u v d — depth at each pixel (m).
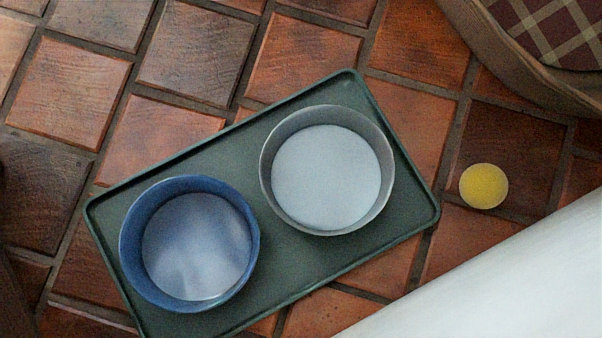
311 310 0.821
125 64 0.896
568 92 0.700
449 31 0.908
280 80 0.891
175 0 0.917
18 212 0.849
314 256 0.833
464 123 0.878
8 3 0.916
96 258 0.835
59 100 0.884
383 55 0.900
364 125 0.823
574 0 0.855
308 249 0.835
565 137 0.879
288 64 0.896
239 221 0.836
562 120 0.884
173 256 0.826
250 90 0.887
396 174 0.857
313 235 0.839
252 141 0.867
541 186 0.859
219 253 0.827
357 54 0.900
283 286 0.824
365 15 0.912
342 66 0.896
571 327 0.234
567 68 0.872
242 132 0.870
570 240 0.478
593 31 0.856
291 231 0.840
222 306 0.818
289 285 0.824
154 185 0.787
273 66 0.895
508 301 0.362
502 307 0.354
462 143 0.871
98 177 0.859
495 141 0.872
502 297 0.388
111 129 0.880
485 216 0.848
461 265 0.812
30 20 0.915
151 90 0.892
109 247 0.835
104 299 0.823
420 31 0.908
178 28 0.907
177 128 0.876
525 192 0.857
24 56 0.903
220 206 0.841
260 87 0.888
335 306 0.822
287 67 0.895
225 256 0.826
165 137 0.873
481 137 0.873
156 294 0.782
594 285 0.282
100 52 0.905
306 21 0.912
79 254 0.836
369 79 0.892
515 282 0.419
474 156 0.867
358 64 0.902
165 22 0.909
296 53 0.900
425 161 0.866
